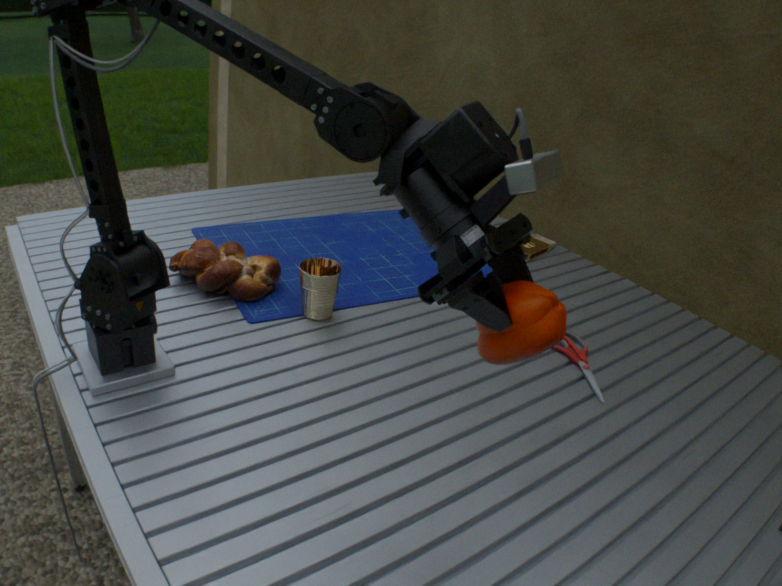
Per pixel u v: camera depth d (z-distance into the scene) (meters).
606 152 1.643
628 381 1.016
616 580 0.637
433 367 0.991
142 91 7.061
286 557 0.626
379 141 0.552
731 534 0.708
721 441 0.886
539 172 0.496
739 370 1.089
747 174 1.337
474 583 0.622
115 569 1.504
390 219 1.570
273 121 3.123
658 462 0.830
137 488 0.681
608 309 1.259
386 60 2.310
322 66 2.665
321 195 1.686
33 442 1.869
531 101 1.811
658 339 1.176
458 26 1.977
